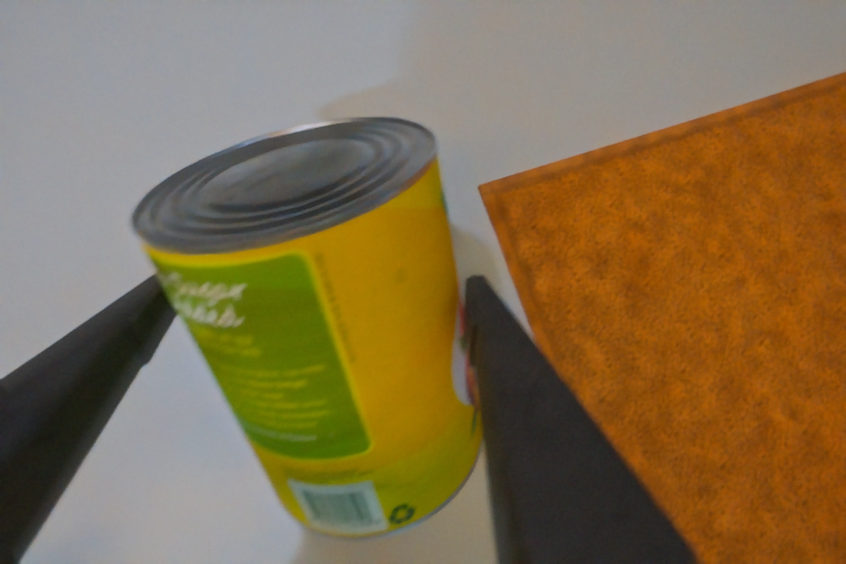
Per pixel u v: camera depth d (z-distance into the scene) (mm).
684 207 243
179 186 134
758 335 231
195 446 223
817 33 268
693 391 225
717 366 228
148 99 256
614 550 71
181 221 112
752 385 226
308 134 152
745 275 236
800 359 229
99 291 236
